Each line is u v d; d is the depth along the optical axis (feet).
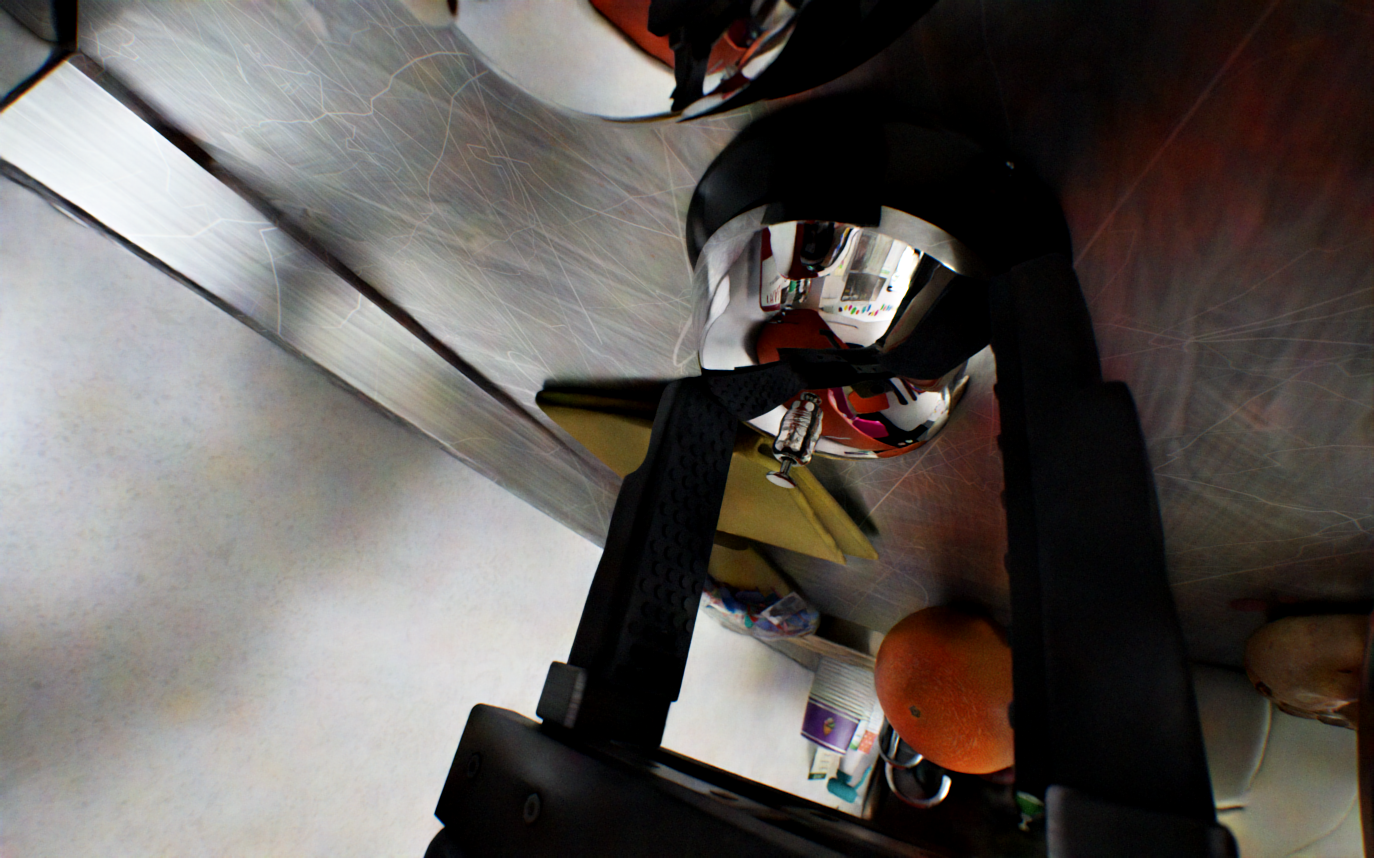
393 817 1.130
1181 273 0.275
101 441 0.688
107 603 0.714
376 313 0.898
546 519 1.381
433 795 1.208
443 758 1.218
